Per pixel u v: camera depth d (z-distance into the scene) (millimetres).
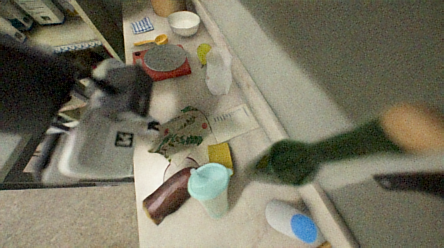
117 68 153
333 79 194
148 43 566
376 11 136
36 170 130
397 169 157
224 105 438
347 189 225
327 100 211
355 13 151
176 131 325
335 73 189
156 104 424
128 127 207
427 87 121
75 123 1031
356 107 177
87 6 538
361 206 211
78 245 888
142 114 148
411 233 163
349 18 157
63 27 616
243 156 362
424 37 115
